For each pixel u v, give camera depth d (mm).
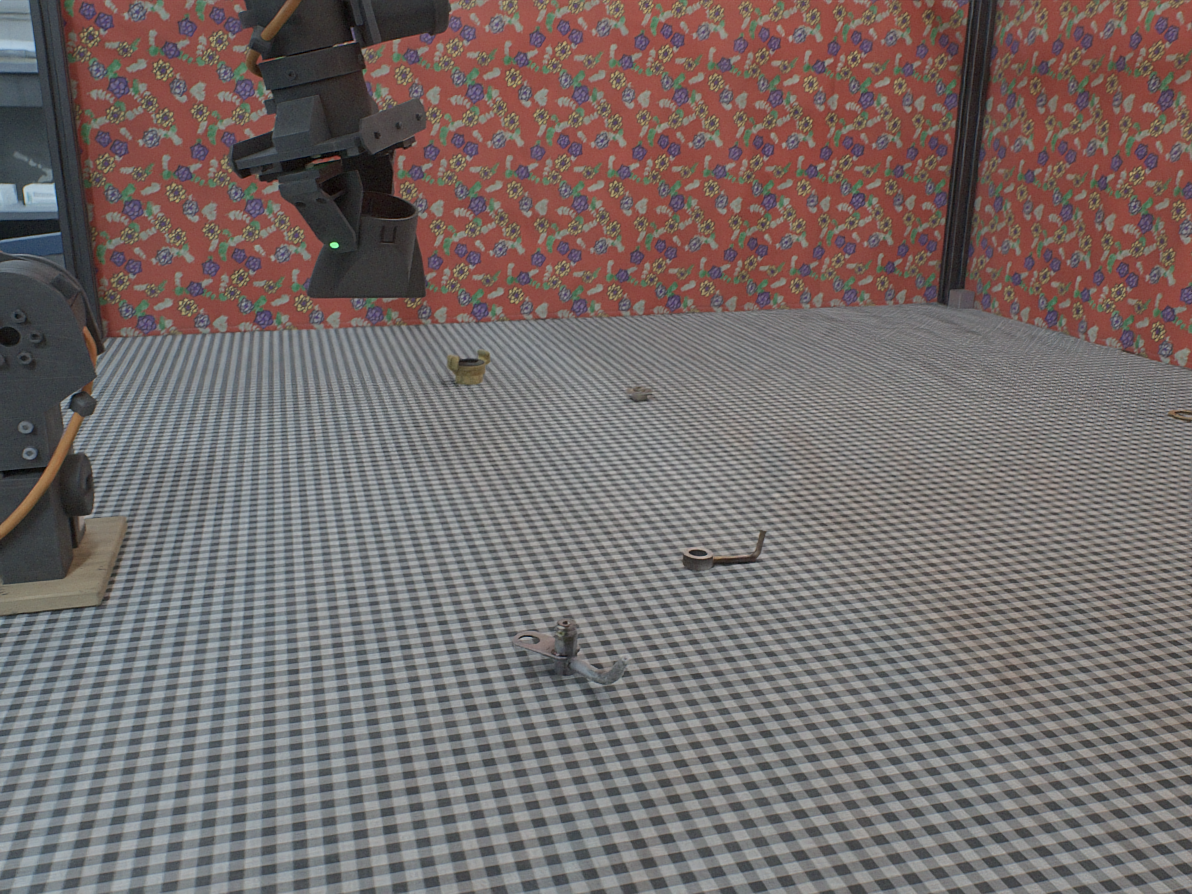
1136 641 615
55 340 617
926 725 527
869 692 557
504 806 462
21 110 6465
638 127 1507
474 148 1453
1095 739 517
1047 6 1474
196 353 1306
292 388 1148
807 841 442
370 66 1385
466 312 1516
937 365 1292
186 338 1391
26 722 520
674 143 1532
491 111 1444
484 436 987
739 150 1557
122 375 1195
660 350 1355
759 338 1435
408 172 1435
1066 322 1488
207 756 494
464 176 1461
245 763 490
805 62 1548
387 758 495
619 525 778
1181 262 1285
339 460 914
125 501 813
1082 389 1186
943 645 607
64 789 469
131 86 1315
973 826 452
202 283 1405
